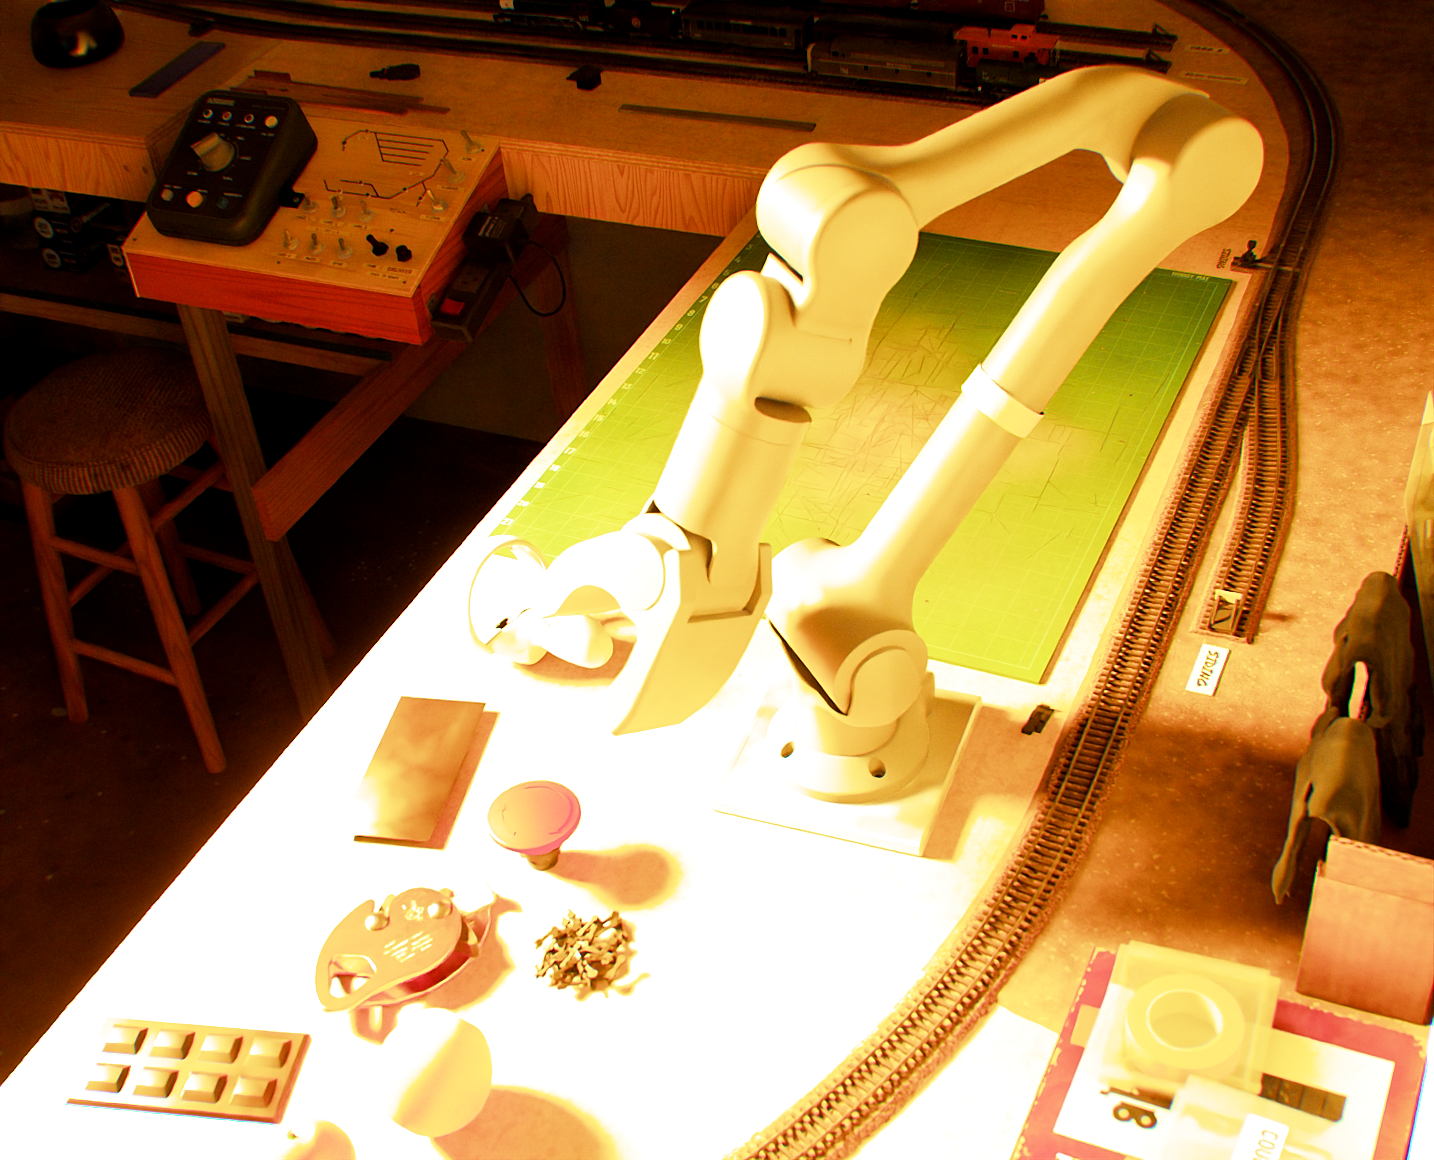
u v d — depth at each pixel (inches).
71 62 89.62
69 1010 43.61
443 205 77.62
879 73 78.22
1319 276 64.59
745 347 38.29
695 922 44.18
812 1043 41.11
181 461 100.94
